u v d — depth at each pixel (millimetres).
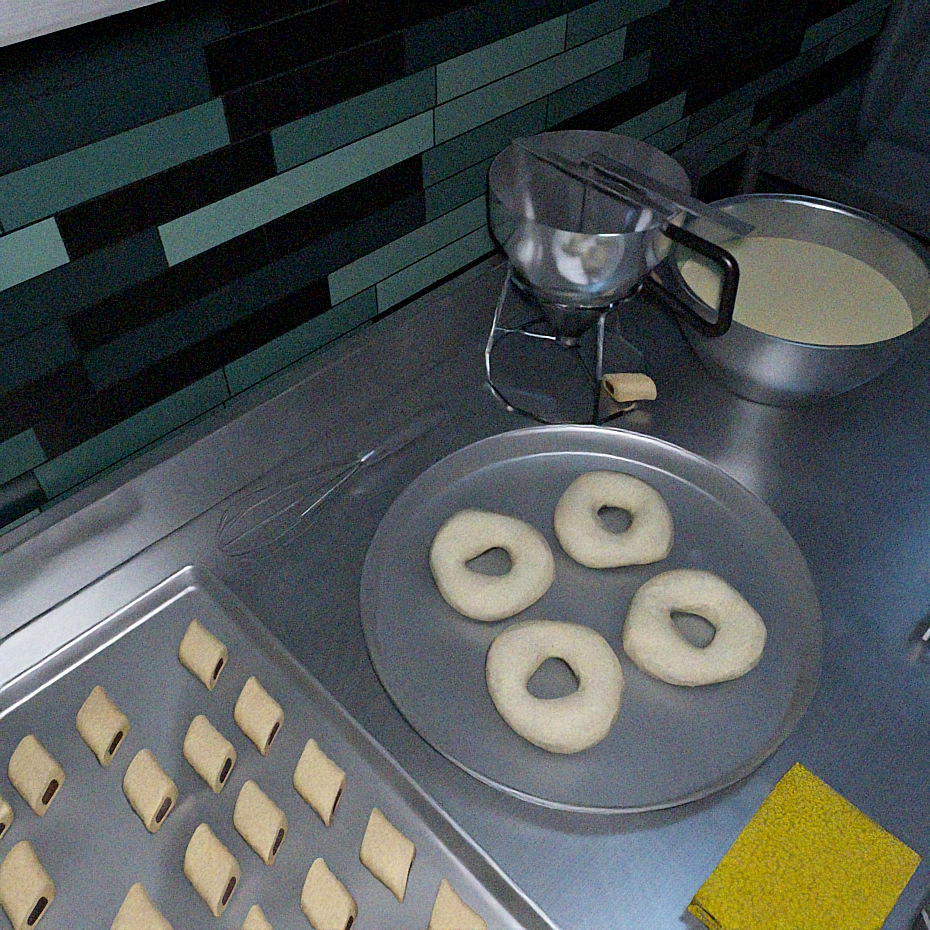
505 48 783
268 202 684
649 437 802
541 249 718
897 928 548
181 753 621
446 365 915
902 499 793
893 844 555
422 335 868
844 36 1269
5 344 589
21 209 549
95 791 601
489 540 729
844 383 803
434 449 831
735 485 767
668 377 906
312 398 798
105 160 572
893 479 810
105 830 583
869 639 692
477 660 673
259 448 782
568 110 895
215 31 579
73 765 614
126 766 614
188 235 647
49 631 690
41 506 681
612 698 625
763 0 1056
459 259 895
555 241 706
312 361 795
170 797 585
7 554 645
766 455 830
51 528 661
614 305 781
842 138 1186
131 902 533
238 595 715
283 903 553
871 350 769
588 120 929
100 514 689
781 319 851
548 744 607
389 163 755
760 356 790
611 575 729
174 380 710
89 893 556
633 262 721
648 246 716
